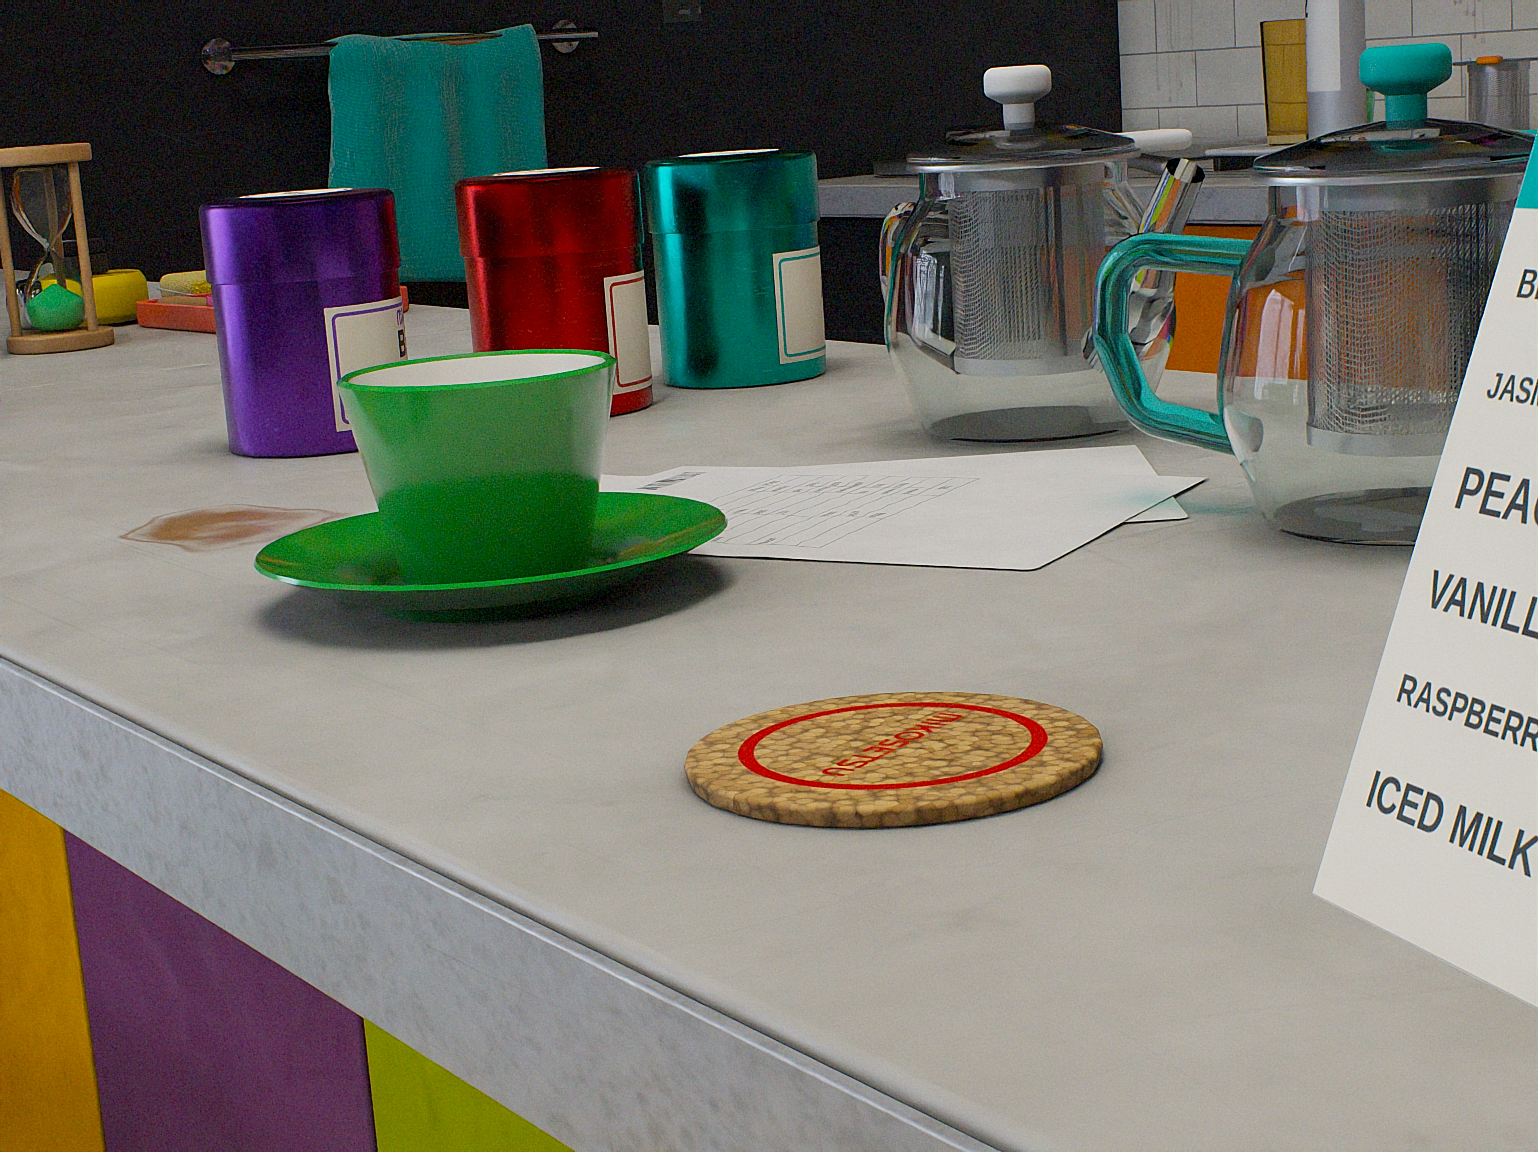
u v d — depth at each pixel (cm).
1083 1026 37.6
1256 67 321.9
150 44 262.7
